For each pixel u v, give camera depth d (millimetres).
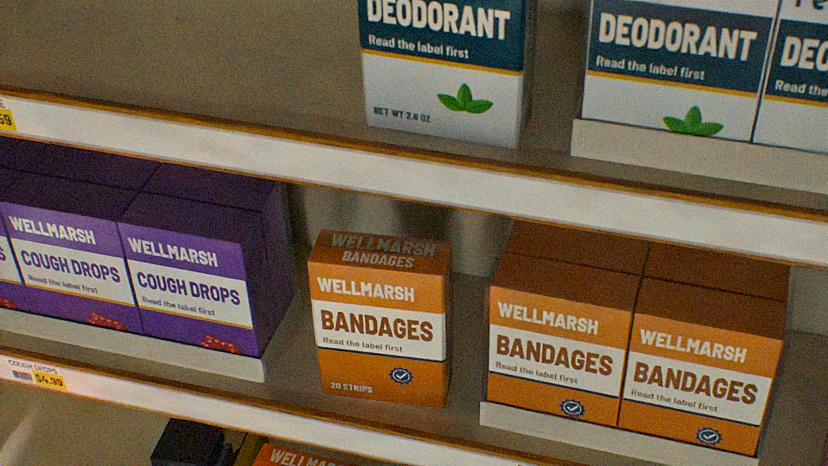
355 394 752
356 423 737
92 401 1050
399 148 585
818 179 552
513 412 720
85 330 780
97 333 778
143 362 782
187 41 668
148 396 776
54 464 996
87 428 1026
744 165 558
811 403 749
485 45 550
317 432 752
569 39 666
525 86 571
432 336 704
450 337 730
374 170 595
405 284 679
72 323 778
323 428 748
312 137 593
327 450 1005
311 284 693
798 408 746
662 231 571
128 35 674
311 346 791
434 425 738
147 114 611
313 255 685
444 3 542
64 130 635
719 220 558
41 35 675
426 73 570
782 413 743
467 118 581
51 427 1027
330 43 665
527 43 553
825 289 769
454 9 542
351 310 701
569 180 566
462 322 808
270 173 615
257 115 611
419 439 729
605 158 577
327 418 741
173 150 623
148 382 766
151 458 922
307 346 791
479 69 560
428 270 674
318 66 647
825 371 770
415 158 583
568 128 600
